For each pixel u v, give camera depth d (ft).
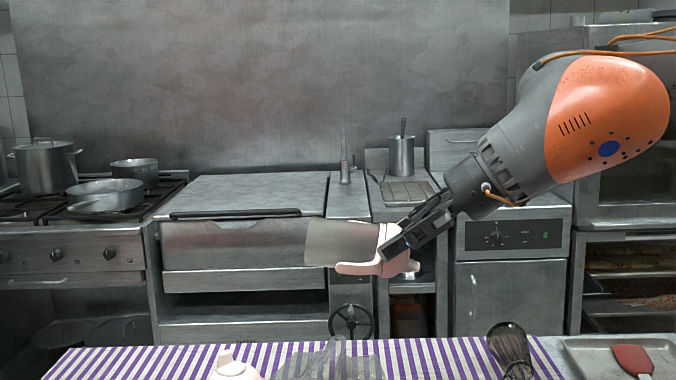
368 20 8.622
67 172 8.082
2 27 8.732
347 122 8.990
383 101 8.905
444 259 6.656
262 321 6.767
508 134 2.163
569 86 2.052
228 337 6.805
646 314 7.211
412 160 8.216
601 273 7.264
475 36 8.656
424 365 3.363
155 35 8.718
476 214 2.277
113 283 6.842
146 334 7.983
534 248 6.522
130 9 8.633
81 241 6.580
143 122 9.035
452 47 8.698
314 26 8.654
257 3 8.587
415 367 3.345
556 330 6.795
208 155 9.146
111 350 3.684
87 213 6.846
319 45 8.719
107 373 3.412
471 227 6.473
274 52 8.753
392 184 7.367
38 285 6.760
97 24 8.692
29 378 7.686
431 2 8.549
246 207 6.783
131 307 9.373
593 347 3.471
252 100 8.930
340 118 8.977
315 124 9.005
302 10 8.602
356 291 6.502
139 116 9.014
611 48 2.287
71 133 9.093
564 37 6.553
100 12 8.650
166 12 8.636
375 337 8.293
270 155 9.132
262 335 6.792
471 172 2.246
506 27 8.618
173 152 9.142
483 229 6.477
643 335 3.618
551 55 2.294
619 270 7.338
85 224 6.939
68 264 6.649
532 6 8.552
